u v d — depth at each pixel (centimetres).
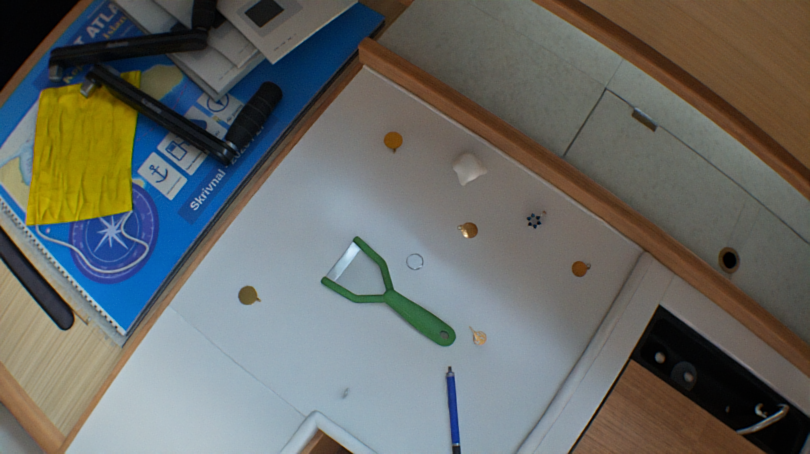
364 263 70.7
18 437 79.9
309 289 69.7
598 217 72.2
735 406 71.7
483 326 68.5
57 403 66.8
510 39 79.7
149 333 67.7
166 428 64.2
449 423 65.1
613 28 57.5
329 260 70.7
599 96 77.2
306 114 79.2
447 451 64.1
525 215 72.6
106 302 69.3
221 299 69.1
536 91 77.2
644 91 77.7
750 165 74.6
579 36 80.2
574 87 77.6
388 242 71.5
